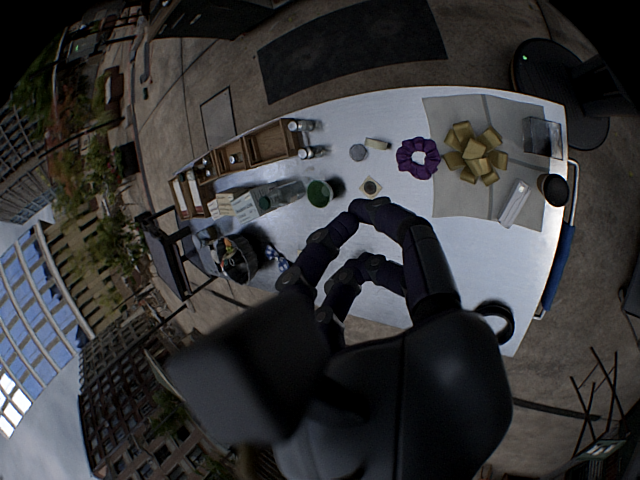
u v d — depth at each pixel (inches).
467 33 17.68
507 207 14.21
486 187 15.53
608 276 23.06
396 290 6.33
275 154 26.18
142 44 53.07
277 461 3.28
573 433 42.79
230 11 22.72
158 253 63.84
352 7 24.41
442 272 3.42
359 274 7.40
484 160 13.05
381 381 2.53
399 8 20.27
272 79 49.17
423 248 3.88
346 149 21.41
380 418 2.23
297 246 33.95
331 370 3.01
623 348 20.87
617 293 21.35
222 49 46.61
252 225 37.24
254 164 27.15
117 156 114.68
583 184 20.90
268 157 27.03
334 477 2.10
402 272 6.20
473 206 17.29
